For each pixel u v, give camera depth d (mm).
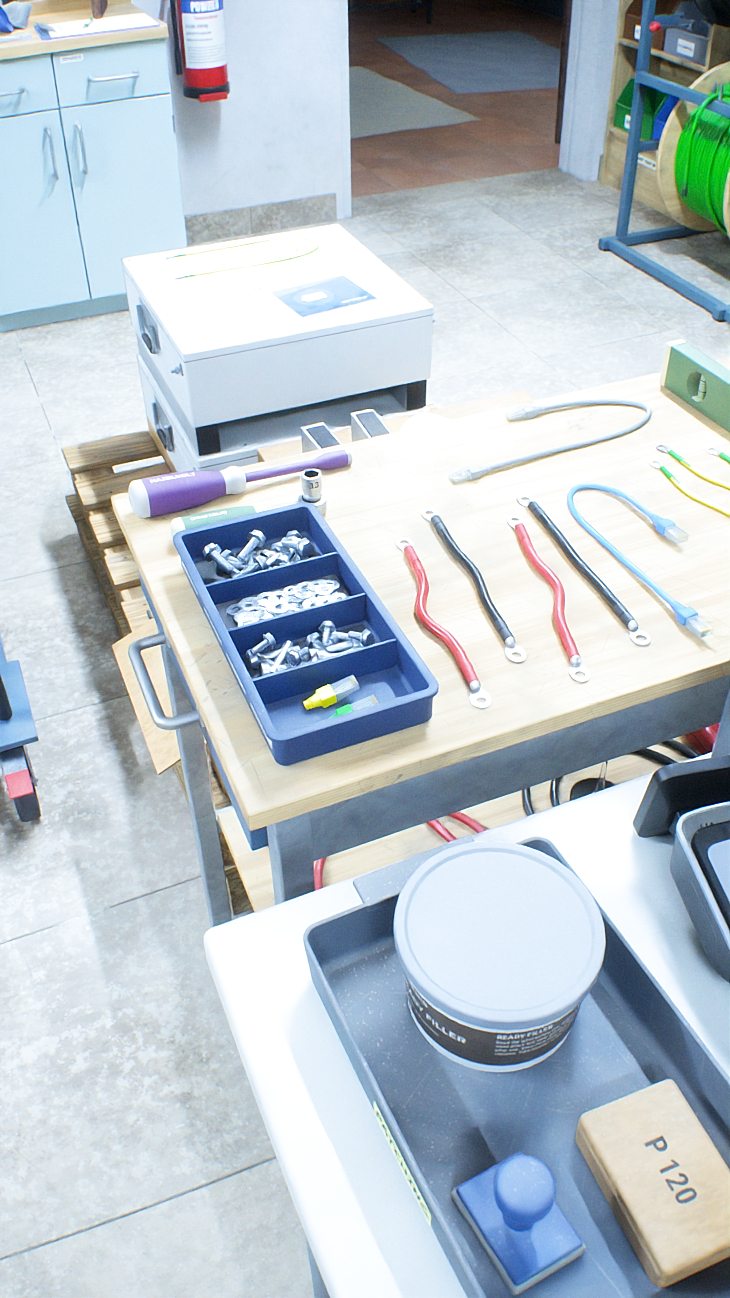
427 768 770
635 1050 650
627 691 813
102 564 2115
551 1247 550
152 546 968
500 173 4280
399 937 626
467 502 1017
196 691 819
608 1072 639
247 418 1916
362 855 1274
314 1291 1081
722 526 980
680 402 1163
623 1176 564
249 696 765
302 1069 647
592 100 3999
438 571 933
